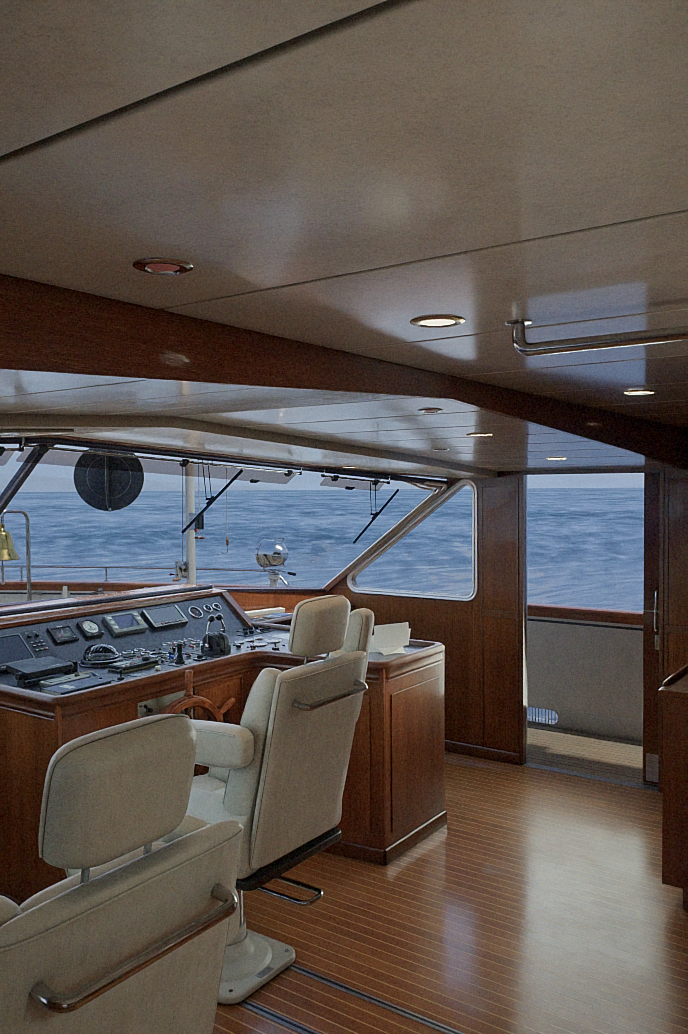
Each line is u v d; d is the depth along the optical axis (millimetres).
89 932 1178
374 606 5851
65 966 1154
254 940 3125
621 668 5783
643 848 4028
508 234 1049
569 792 4775
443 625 5541
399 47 603
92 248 1097
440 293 1364
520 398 2771
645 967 3029
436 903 3507
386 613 5795
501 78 650
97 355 1373
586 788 4837
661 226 1022
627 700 5767
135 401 2184
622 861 3889
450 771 5144
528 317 1560
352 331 1686
